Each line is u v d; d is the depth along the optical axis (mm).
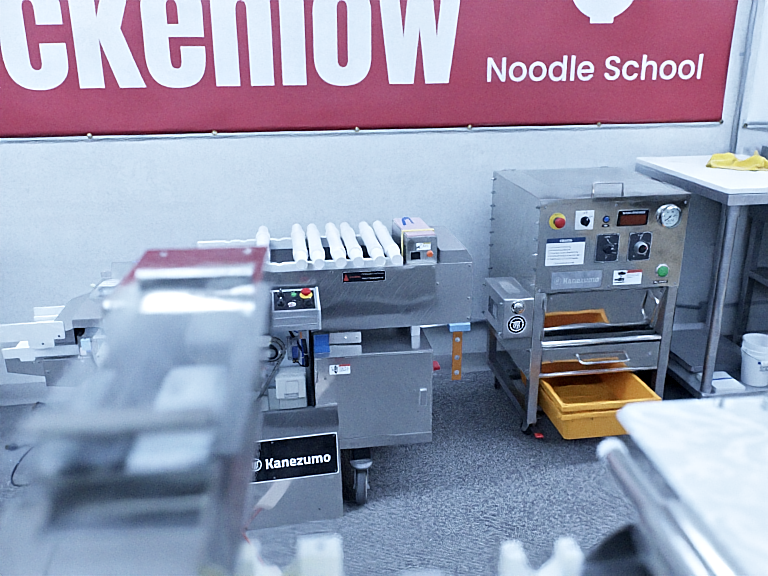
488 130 3243
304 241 2564
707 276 3657
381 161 3215
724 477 785
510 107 3211
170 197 3126
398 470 2795
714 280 3463
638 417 909
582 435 2789
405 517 2522
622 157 3381
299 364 2477
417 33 3049
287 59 3004
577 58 3186
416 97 3135
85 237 3127
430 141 3219
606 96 3261
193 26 2910
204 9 2895
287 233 3256
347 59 3041
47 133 2955
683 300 3681
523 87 3190
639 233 2725
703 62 3280
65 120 2950
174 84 2969
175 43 2920
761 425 890
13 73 2866
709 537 626
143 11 2864
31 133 2946
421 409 2524
